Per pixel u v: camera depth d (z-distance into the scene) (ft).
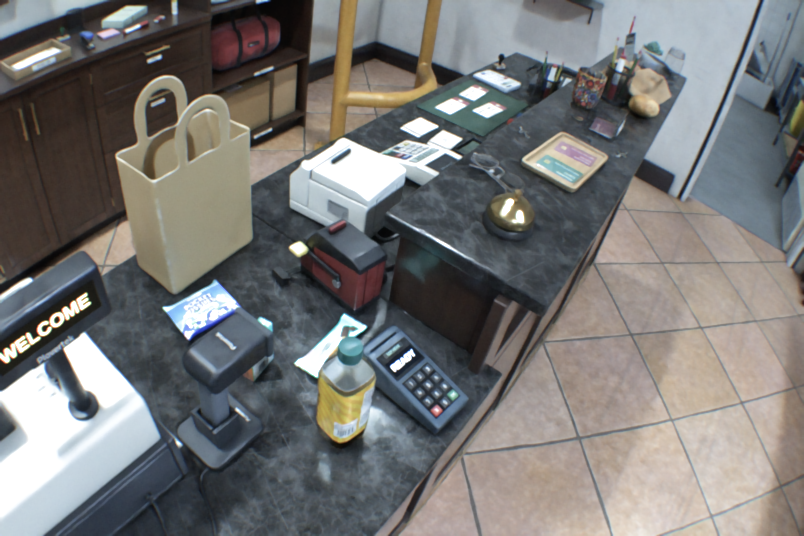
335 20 11.221
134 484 1.879
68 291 1.369
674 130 9.554
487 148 3.385
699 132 9.220
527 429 5.846
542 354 6.708
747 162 12.552
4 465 1.442
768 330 7.567
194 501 2.127
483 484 5.279
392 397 2.662
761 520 4.947
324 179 3.360
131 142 6.813
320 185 3.412
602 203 3.113
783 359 7.088
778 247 9.575
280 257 3.356
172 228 2.719
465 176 3.101
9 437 1.527
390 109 11.077
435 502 5.075
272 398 2.606
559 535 4.874
